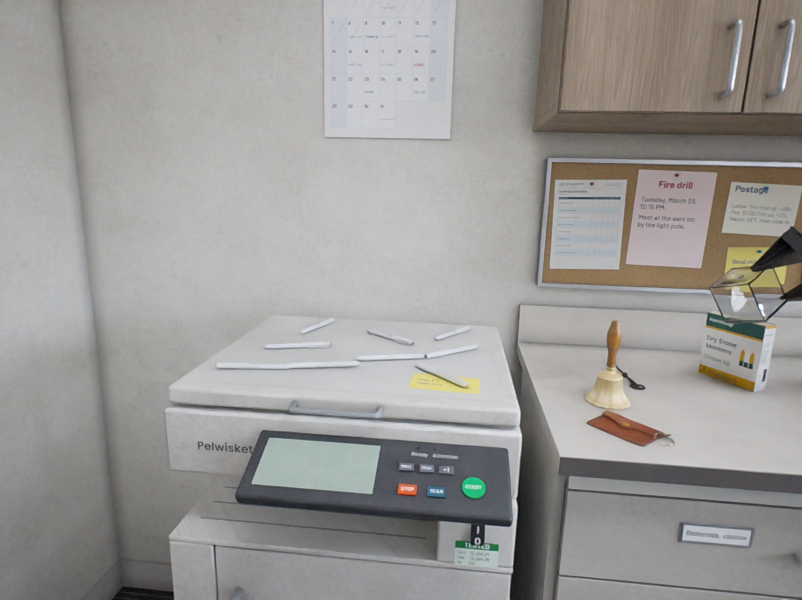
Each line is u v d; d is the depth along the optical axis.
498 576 0.849
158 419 1.558
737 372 1.089
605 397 0.968
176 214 1.413
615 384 0.965
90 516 1.536
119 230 1.440
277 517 0.959
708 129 1.131
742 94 0.895
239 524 0.937
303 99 1.312
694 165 1.238
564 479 0.853
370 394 0.851
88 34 1.333
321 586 0.890
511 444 0.812
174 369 1.516
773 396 1.042
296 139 1.335
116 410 1.566
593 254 1.307
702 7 0.873
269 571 0.895
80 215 1.436
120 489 1.627
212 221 1.406
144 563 1.674
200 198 1.396
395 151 1.316
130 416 1.566
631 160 1.246
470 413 0.816
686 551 0.837
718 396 1.035
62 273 1.381
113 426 1.580
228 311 1.458
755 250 1.264
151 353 1.512
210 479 1.584
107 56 1.340
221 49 1.306
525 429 1.205
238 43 1.299
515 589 1.241
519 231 1.326
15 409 1.252
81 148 1.401
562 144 1.270
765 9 0.864
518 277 1.352
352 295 1.410
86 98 1.370
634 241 1.289
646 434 0.854
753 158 1.232
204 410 0.864
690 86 0.900
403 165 1.321
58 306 1.373
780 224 1.245
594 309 1.329
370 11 1.247
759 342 1.044
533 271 1.344
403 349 1.090
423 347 1.107
